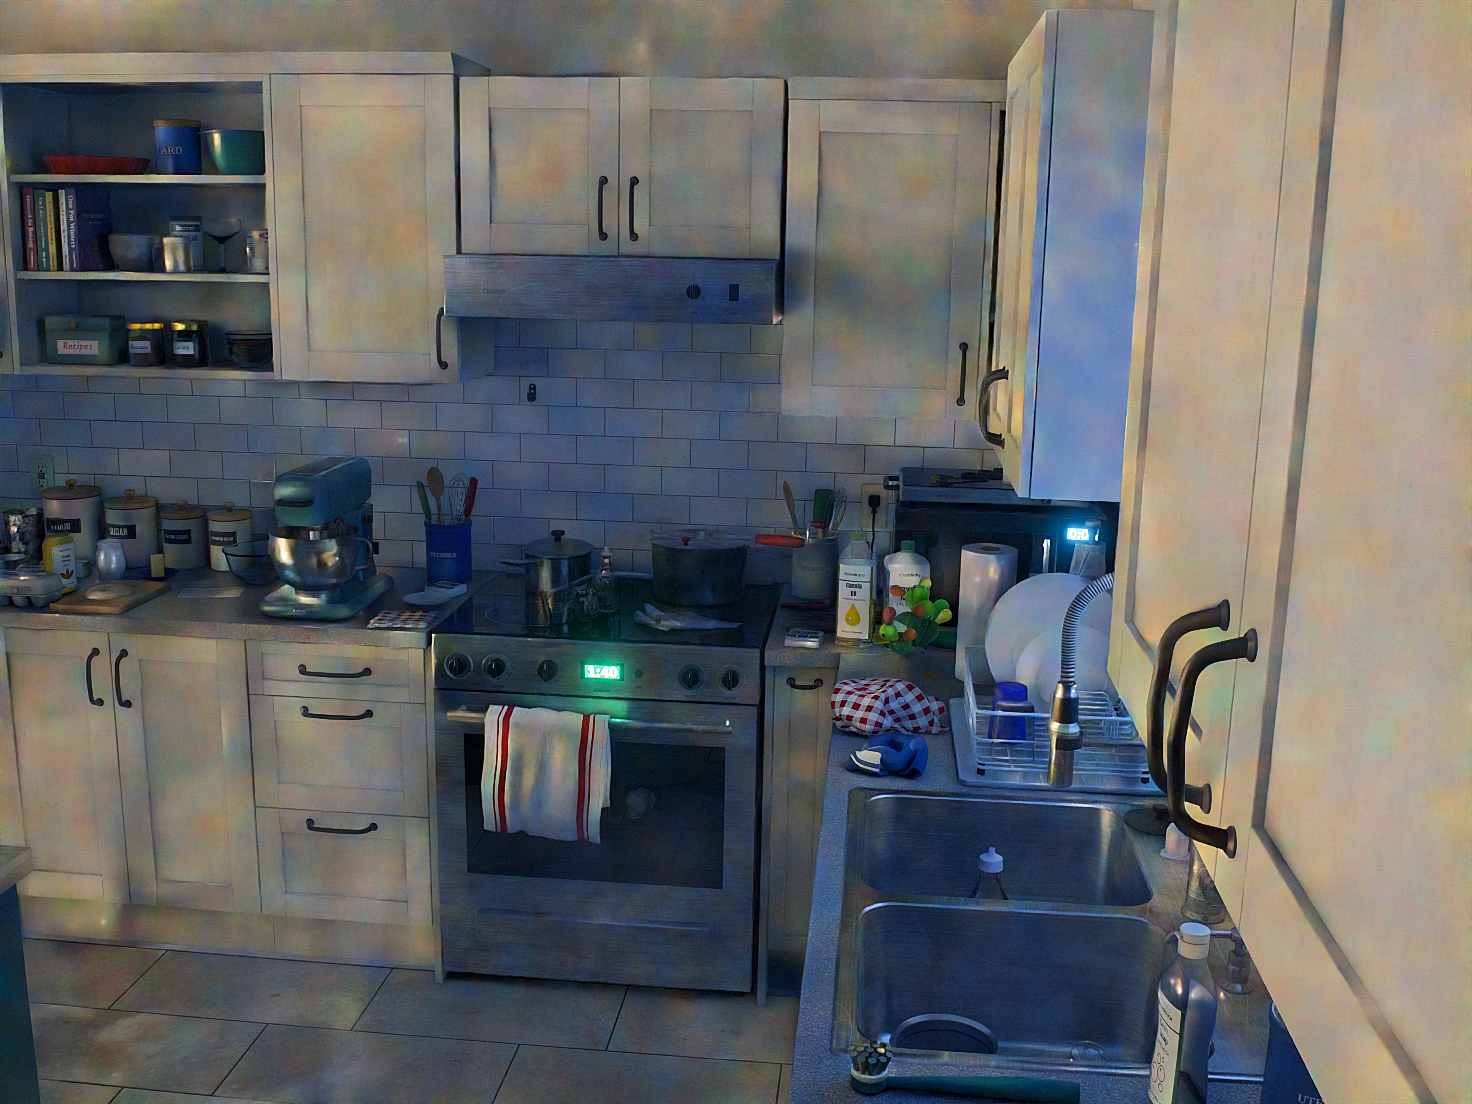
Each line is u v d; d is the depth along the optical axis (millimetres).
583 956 3480
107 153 3781
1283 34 856
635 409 3826
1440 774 598
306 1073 3168
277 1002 3461
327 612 3397
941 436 3764
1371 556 695
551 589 3682
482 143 3387
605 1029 3384
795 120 3308
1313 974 730
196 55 3384
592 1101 3096
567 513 3904
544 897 3446
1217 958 1869
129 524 3869
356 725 3457
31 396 3982
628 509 3885
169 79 3425
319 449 3933
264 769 3497
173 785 3539
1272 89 878
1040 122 2269
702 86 3312
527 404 3852
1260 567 868
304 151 3439
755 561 3882
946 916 2011
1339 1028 685
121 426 3975
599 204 3346
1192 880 1972
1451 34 614
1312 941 734
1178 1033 1469
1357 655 710
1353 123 745
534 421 3859
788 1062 3263
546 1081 3166
